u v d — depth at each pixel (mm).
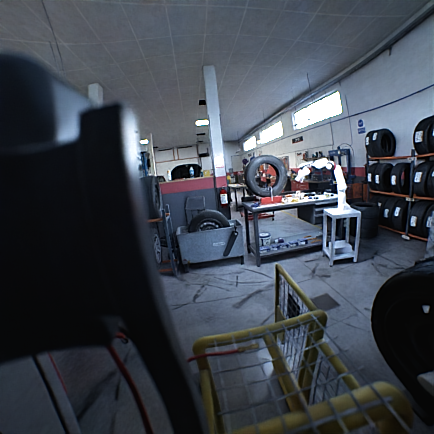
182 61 3518
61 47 2424
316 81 4804
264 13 2281
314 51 3233
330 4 2209
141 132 9360
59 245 132
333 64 3706
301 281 2297
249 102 6935
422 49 2475
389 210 2987
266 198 2786
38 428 357
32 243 128
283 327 504
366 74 3350
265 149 10983
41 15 2019
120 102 119
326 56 3394
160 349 160
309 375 607
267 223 5043
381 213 3200
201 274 2802
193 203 4477
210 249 2837
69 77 3085
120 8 1997
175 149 16025
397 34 2609
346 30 2651
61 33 2226
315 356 580
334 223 2375
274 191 2858
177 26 2394
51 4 1919
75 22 2106
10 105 116
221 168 4349
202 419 210
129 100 5062
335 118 4849
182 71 3991
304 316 537
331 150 4908
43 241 129
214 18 2319
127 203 133
